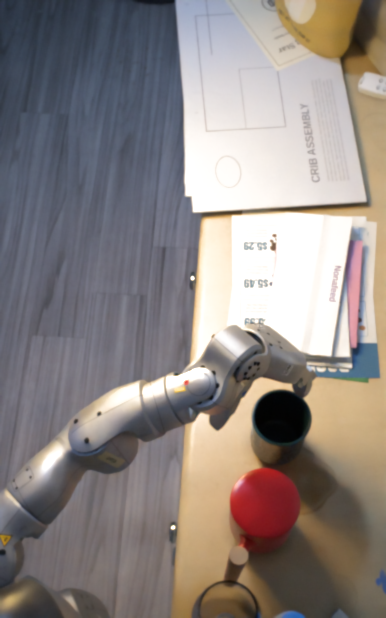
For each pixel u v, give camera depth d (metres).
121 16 2.861
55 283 2.412
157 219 2.505
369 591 1.155
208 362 0.969
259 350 0.974
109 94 2.713
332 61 1.548
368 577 1.163
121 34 2.825
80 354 2.315
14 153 2.613
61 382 2.279
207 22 1.589
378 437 1.251
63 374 2.290
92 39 2.816
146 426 0.975
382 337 1.322
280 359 1.018
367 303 1.347
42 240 2.475
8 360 2.308
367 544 1.183
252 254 1.388
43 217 2.510
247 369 0.962
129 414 0.976
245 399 1.278
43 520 0.987
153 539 2.095
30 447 2.200
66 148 2.620
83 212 2.517
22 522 0.975
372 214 1.422
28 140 2.634
